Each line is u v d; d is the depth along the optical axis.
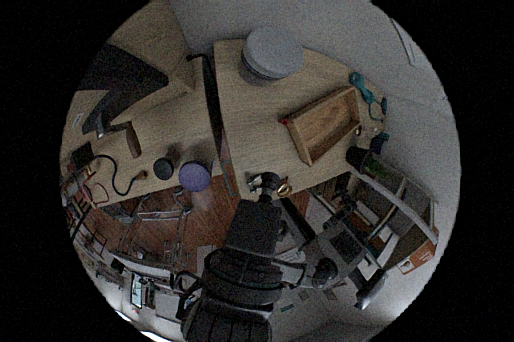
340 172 0.469
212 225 1.516
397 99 0.290
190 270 2.205
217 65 0.171
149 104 0.149
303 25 0.097
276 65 0.121
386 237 0.513
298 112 0.256
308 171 0.389
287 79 0.228
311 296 1.753
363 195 0.670
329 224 0.738
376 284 0.128
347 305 0.639
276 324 1.097
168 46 0.053
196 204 1.274
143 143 0.218
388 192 0.335
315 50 0.204
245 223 0.068
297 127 0.243
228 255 0.071
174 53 0.075
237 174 0.310
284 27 0.115
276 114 0.266
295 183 0.395
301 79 0.235
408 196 0.347
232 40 0.144
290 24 0.101
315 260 0.411
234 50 0.161
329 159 0.400
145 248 1.345
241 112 0.241
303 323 0.967
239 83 0.207
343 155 0.422
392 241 0.427
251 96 0.229
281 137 0.299
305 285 0.252
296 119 0.233
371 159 0.335
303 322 1.000
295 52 0.114
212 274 0.051
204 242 1.665
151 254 1.416
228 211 1.475
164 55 0.054
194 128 0.263
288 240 1.861
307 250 0.506
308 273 0.283
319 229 1.726
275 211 0.074
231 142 0.266
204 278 0.051
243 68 0.153
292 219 0.790
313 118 0.288
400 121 0.339
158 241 1.360
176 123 0.238
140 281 0.740
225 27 0.102
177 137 0.256
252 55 0.107
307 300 1.667
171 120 0.229
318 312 1.178
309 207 1.945
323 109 0.283
